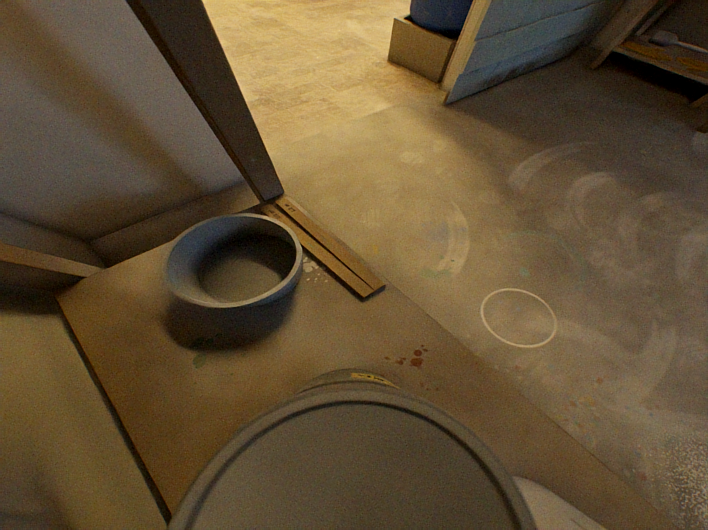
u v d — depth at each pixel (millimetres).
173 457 351
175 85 545
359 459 177
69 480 301
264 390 393
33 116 466
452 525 163
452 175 949
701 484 539
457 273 756
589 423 585
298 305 459
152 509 345
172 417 373
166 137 627
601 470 360
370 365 416
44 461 297
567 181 955
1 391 317
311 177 920
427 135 1055
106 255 745
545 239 826
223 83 319
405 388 401
